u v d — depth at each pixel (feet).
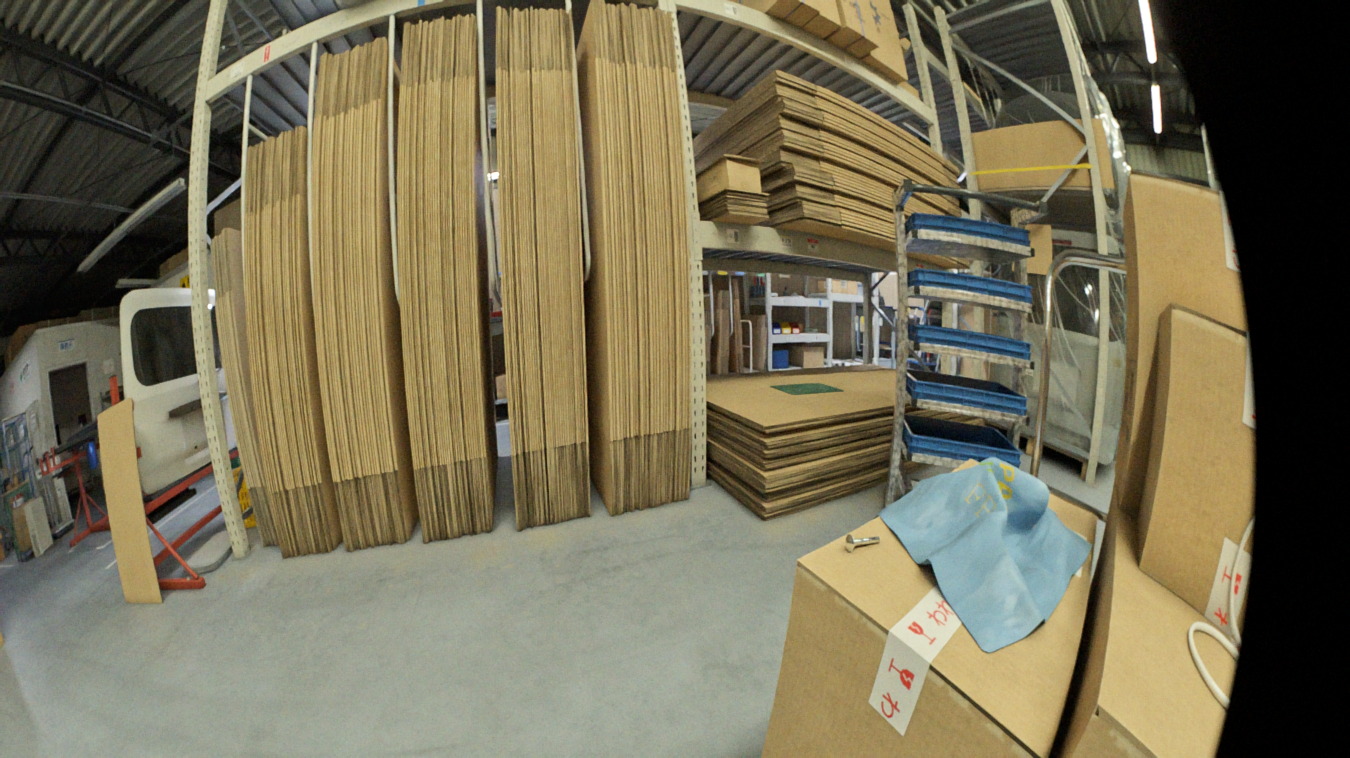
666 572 4.662
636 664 3.418
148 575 3.963
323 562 5.473
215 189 14.425
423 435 5.602
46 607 2.779
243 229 4.535
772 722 1.438
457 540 5.920
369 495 5.718
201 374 4.804
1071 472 4.066
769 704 2.733
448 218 5.005
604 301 5.525
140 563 3.909
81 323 8.646
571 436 5.942
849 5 4.456
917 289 3.591
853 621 1.007
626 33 4.566
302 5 5.368
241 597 4.495
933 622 0.815
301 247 4.779
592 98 5.006
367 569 5.262
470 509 5.982
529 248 5.215
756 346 15.022
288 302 4.818
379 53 4.202
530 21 4.435
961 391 3.471
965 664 0.645
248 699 2.861
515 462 5.770
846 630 1.037
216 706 2.659
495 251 8.597
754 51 6.355
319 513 5.617
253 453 5.576
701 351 6.451
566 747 2.712
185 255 11.827
